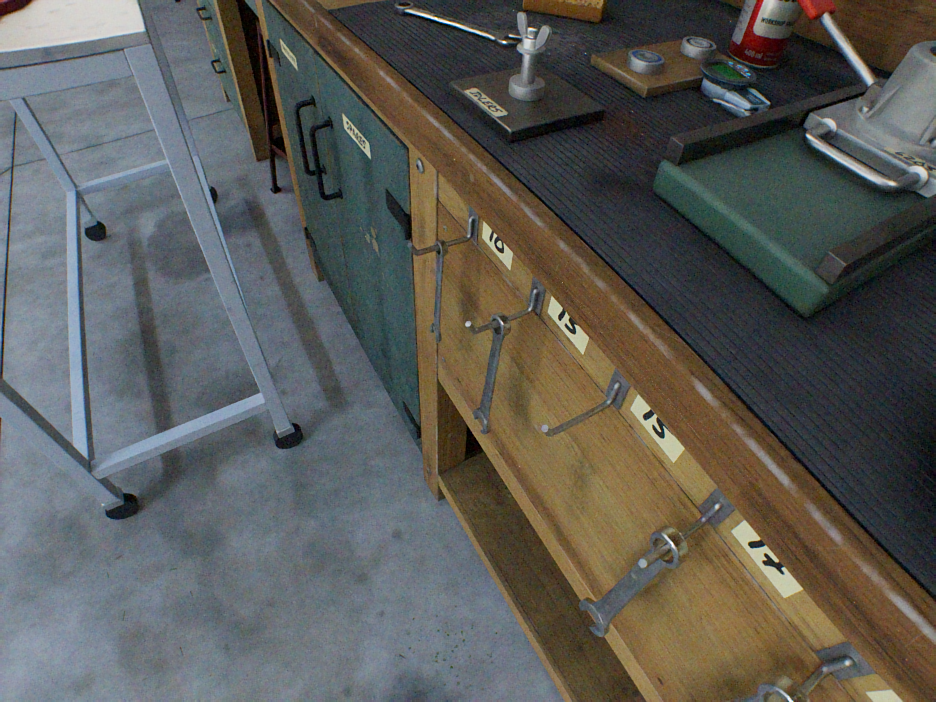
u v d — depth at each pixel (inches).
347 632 39.63
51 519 43.84
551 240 14.43
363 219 34.83
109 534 43.33
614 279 13.26
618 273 13.51
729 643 15.04
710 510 13.51
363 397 53.61
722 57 22.51
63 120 89.50
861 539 9.08
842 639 11.07
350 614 40.51
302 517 45.43
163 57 57.29
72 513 44.30
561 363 18.58
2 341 56.62
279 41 38.81
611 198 15.52
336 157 35.49
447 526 45.49
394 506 46.47
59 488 45.71
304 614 40.31
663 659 19.23
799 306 12.51
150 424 50.52
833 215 13.62
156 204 73.44
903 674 8.81
